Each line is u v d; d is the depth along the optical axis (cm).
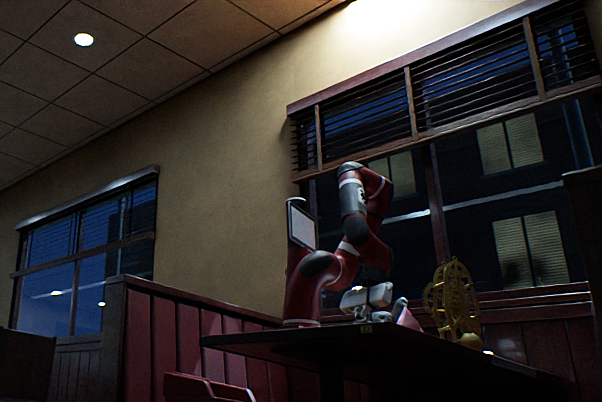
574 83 239.5
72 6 388.3
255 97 397.8
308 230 248.8
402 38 317.3
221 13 378.5
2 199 706.2
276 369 313.1
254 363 305.2
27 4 391.4
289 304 231.9
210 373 285.6
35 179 646.1
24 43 432.7
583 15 250.9
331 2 358.5
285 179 356.8
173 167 450.4
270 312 338.7
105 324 275.9
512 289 244.4
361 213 218.8
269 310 339.7
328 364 204.6
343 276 236.6
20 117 537.4
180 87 462.7
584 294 221.2
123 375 258.9
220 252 384.6
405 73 303.3
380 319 246.0
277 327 329.4
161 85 463.2
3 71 469.8
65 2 385.4
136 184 488.9
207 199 409.0
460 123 273.0
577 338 219.8
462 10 293.6
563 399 218.2
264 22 381.9
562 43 247.3
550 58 251.3
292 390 312.2
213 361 289.4
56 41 425.4
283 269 339.5
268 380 308.3
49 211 583.9
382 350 193.6
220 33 397.0
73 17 398.5
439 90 288.4
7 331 362.9
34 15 401.1
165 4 376.5
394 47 319.8
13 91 496.5
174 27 396.5
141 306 275.5
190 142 441.8
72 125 540.5
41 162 624.3
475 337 215.0
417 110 297.5
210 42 407.0
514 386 228.7
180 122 458.9
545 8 256.8
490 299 250.0
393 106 304.6
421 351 187.7
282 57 387.4
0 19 409.2
